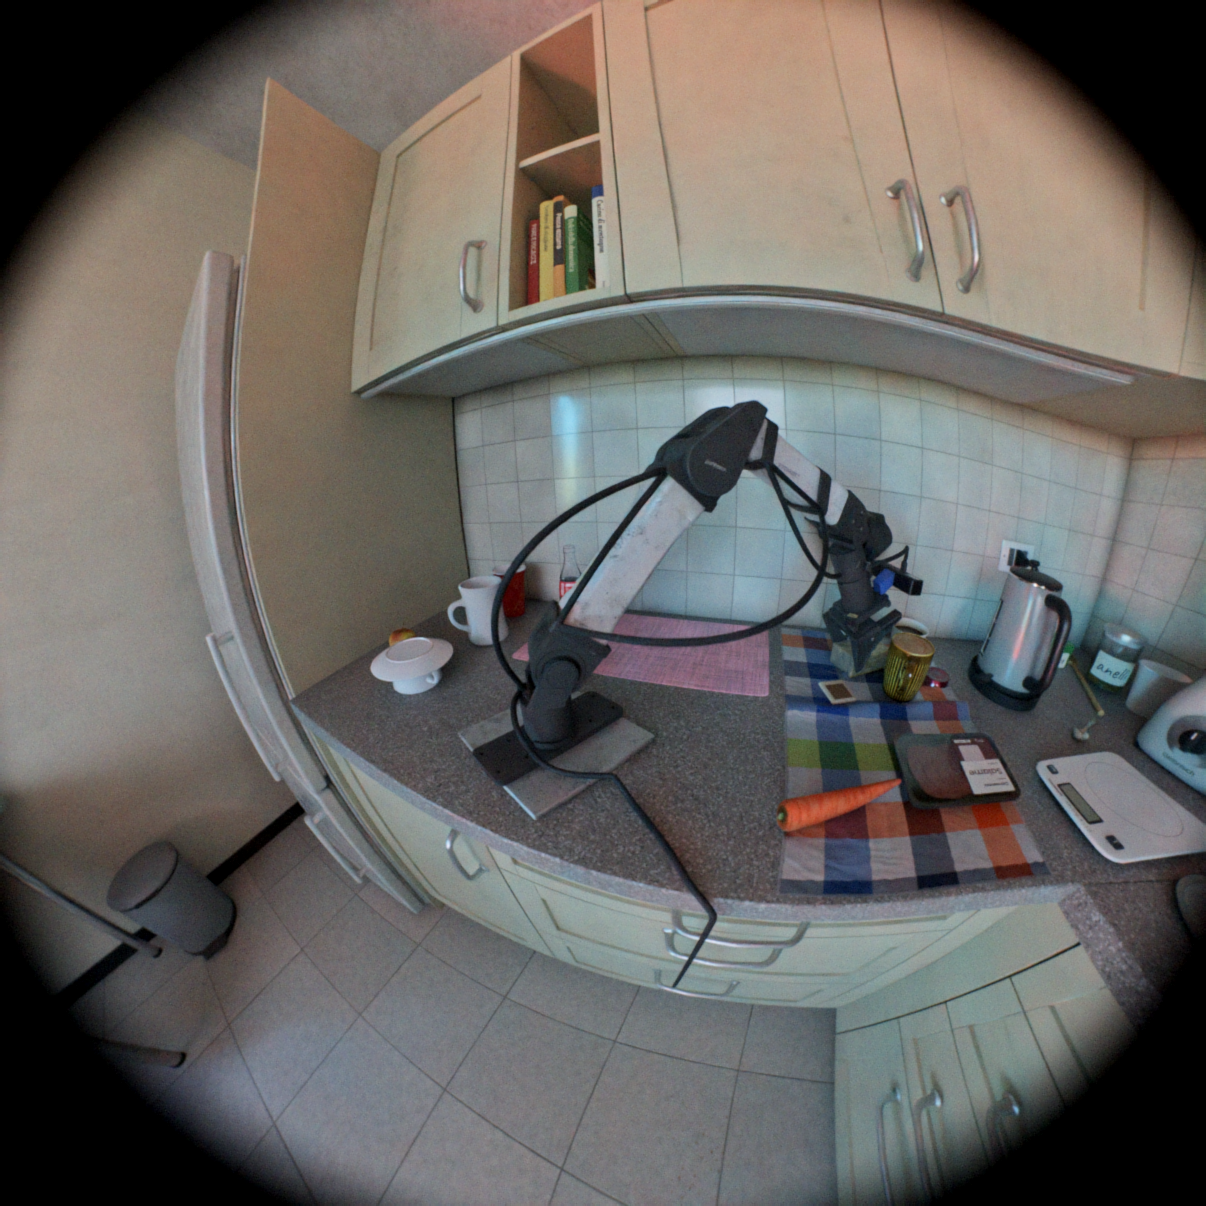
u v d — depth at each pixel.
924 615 0.612
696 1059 0.379
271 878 0.709
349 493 0.620
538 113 0.273
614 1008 0.551
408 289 0.446
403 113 0.400
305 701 0.508
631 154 0.249
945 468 0.501
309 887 0.749
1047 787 0.188
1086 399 0.204
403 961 0.608
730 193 0.250
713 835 0.309
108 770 0.343
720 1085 0.305
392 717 0.496
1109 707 0.230
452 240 0.387
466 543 0.986
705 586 0.787
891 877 0.202
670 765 0.411
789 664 0.598
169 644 0.607
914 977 0.243
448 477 0.890
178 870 0.388
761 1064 0.333
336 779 0.603
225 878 0.606
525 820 0.338
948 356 0.315
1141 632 0.231
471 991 0.565
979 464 0.458
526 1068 0.363
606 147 0.251
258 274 0.265
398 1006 0.458
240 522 0.414
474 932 0.776
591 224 0.394
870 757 0.362
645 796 0.368
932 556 0.570
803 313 0.348
